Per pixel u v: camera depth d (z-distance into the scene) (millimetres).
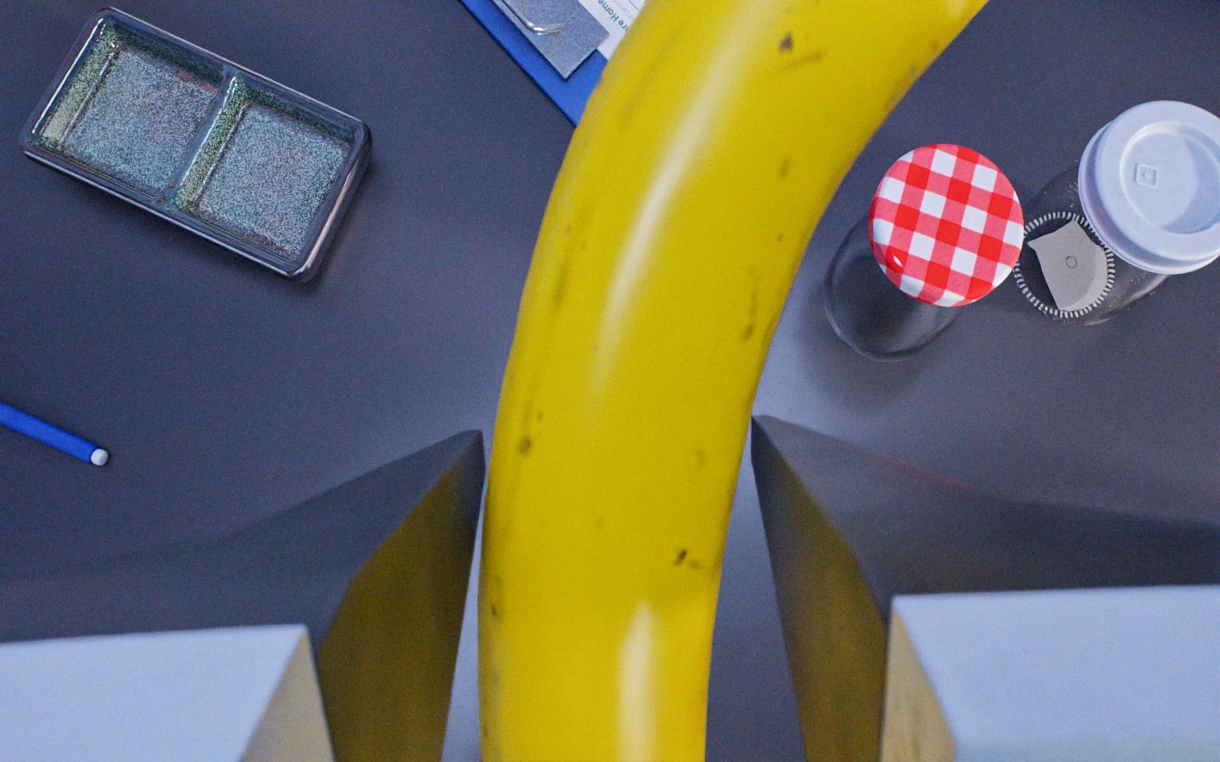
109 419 364
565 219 97
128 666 53
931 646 50
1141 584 58
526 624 97
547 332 96
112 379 369
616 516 94
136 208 366
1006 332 379
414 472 95
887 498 76
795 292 382
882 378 373
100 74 390
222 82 380
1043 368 375
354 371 371
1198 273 386
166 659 53
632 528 95
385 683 71
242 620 60
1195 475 364
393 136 398
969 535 66
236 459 361
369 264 383
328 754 59
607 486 94
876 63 95
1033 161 399
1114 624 51
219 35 410
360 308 378
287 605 62
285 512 83
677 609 98
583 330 94
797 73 92
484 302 379
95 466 360
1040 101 407
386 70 407
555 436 95
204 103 388
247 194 377
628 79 95
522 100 404
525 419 97
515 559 98
